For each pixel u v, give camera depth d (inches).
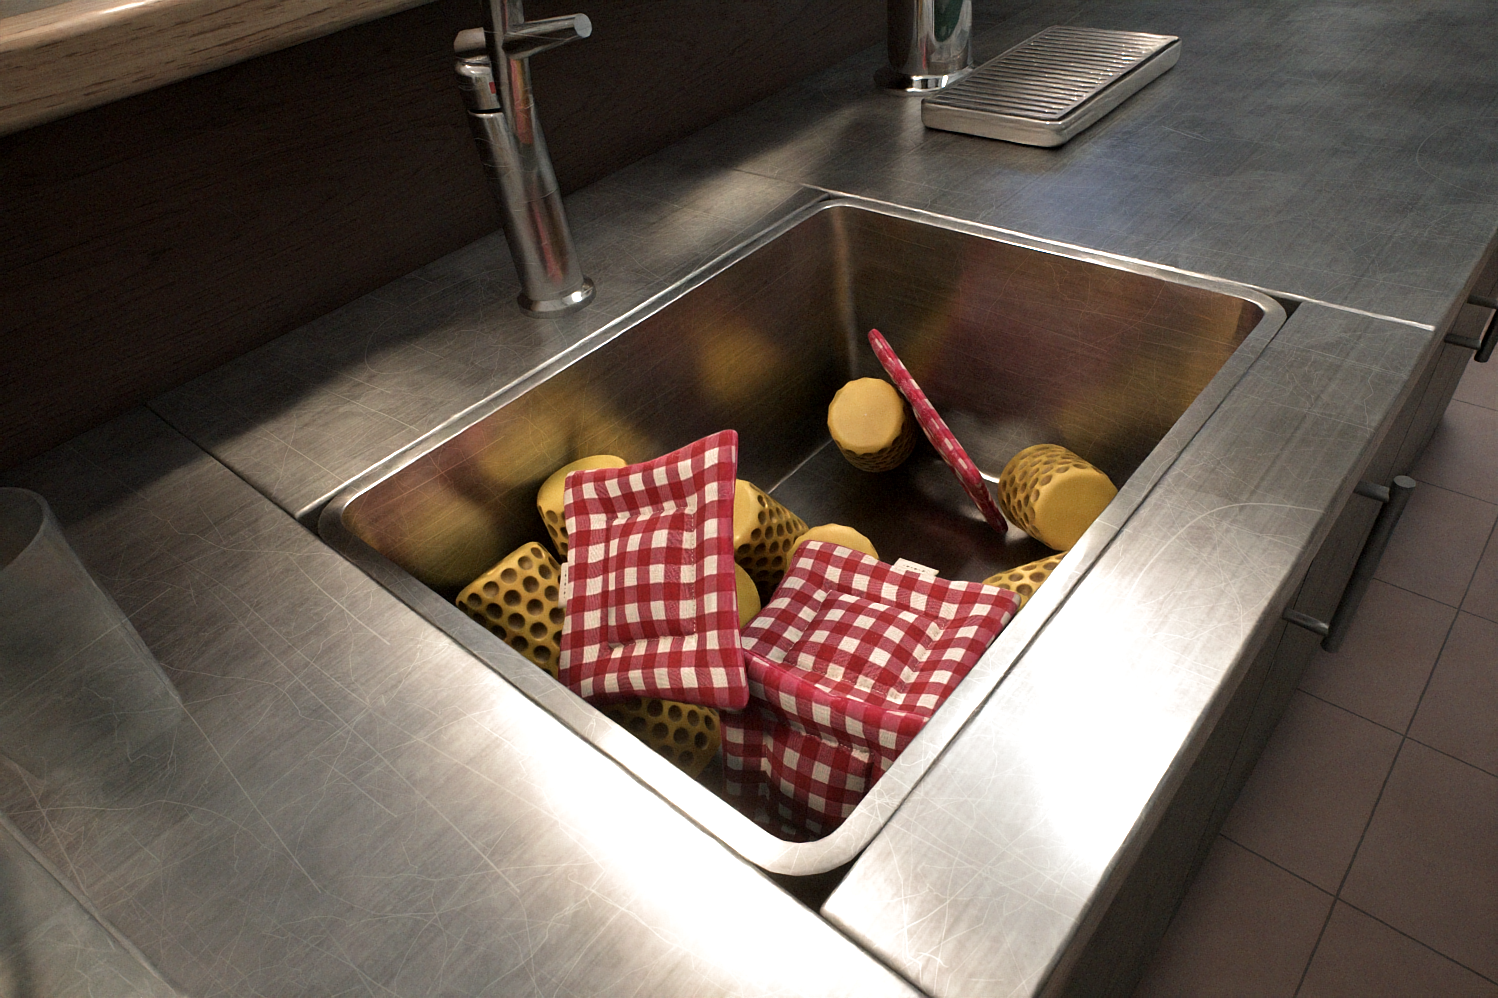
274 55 22.52
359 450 20.62
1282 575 15.16
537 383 22.03
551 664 21.27
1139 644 14.41
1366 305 20.77
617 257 26.55
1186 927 45.72
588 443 24.02
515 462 22.39
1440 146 26.42
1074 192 26.64
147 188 21.57
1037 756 13.14
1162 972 44.30
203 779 14.35
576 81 29.15
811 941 11.53
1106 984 28.33
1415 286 21.14
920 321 28.55
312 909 12.55
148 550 18.74
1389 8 35.96
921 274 27.46
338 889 12.73
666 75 31.74
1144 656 14.23
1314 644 50.19
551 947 11.82
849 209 27.78
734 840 12.70
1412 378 19.39
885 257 27.98
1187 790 24.39
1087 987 23.80
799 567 22.31
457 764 14.06
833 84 36.01
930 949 11.31
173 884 13.05
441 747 14.33
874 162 29.80
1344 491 16.96
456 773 13.94
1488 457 68.30
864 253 28.43
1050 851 12.08
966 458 24.11
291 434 21.39
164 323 22.91
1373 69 31.37
